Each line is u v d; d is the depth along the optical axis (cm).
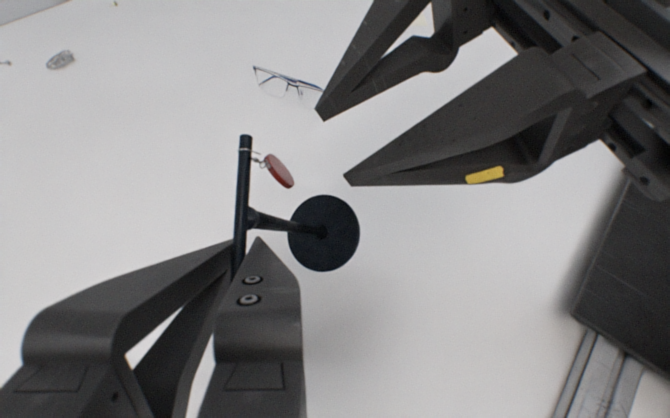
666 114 8.6
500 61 51.3
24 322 28.3
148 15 56.2
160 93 45.2
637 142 10.5
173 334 10.7
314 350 27.7
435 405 25.7
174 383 9.6
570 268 32.4
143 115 42.7
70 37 52.0
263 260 10.8
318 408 25.4
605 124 10.9
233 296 8.0
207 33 53.6
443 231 34.3
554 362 27.6
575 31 10.2
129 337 7.3
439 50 15.7
